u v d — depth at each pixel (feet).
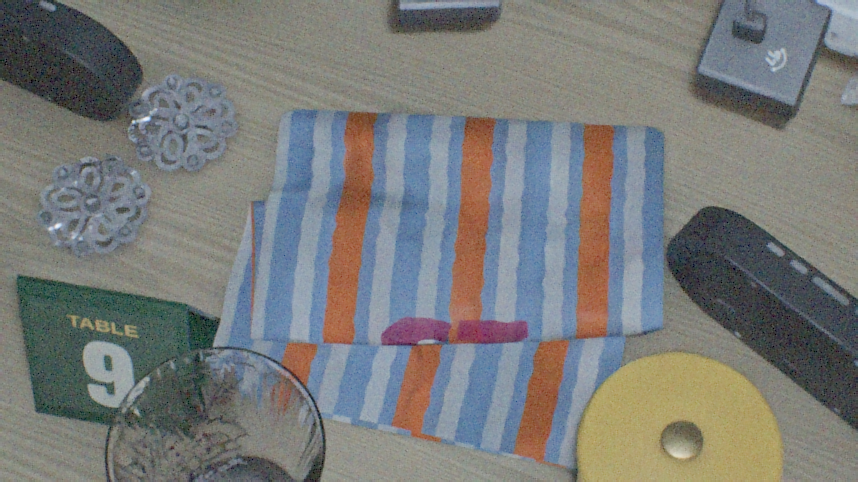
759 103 2.493
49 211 3.239
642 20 3.410
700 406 2.580
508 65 3.375
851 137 3.299
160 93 3.343
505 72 3.369
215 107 3.329
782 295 2.922
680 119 3.321
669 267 3.122
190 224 3.249
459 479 3.041
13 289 3.202
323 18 3.425
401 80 3.366
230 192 3.275
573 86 3.354
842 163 3.277
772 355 3.081
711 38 2.468
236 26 3.421
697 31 3.398
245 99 3.355
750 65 2.455
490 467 3.049
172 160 3.285
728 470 2.542
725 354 3.126
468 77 3.366
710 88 2.515
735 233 2.971
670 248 3.067
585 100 3.341
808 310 2.910
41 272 3.215
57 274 3.213
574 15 3.418
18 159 3.311
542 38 3.398
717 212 3.012
